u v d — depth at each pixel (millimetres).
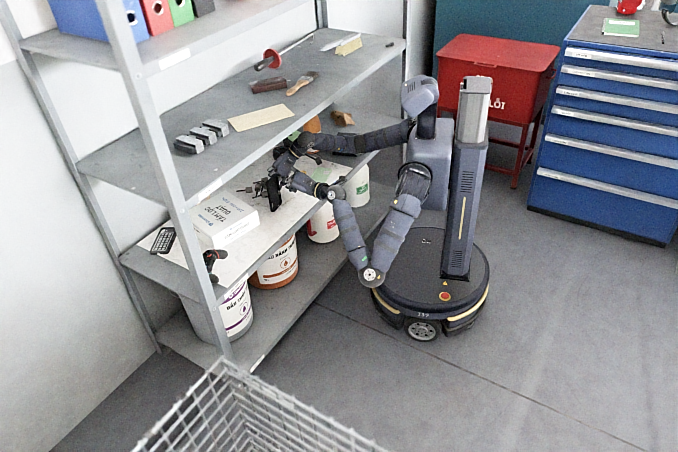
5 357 1636
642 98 2190
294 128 1765
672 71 2071
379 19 3077
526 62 2642
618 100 2212
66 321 1796
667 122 2190
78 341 1867
